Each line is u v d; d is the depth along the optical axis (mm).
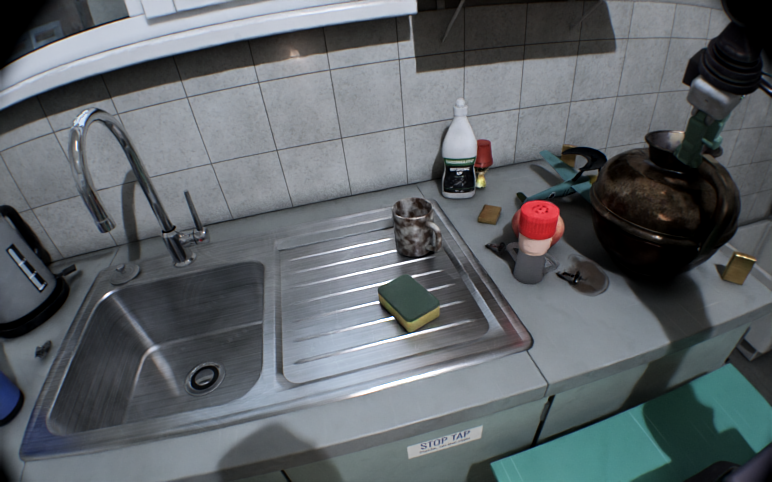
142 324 809
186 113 755
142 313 796
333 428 480
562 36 831
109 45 680
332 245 805
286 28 648
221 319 852
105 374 686
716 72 332
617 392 623
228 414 505
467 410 489
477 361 535
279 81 764
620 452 529
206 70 716
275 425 490
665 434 538
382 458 557
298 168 887
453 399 496
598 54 875
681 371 650
